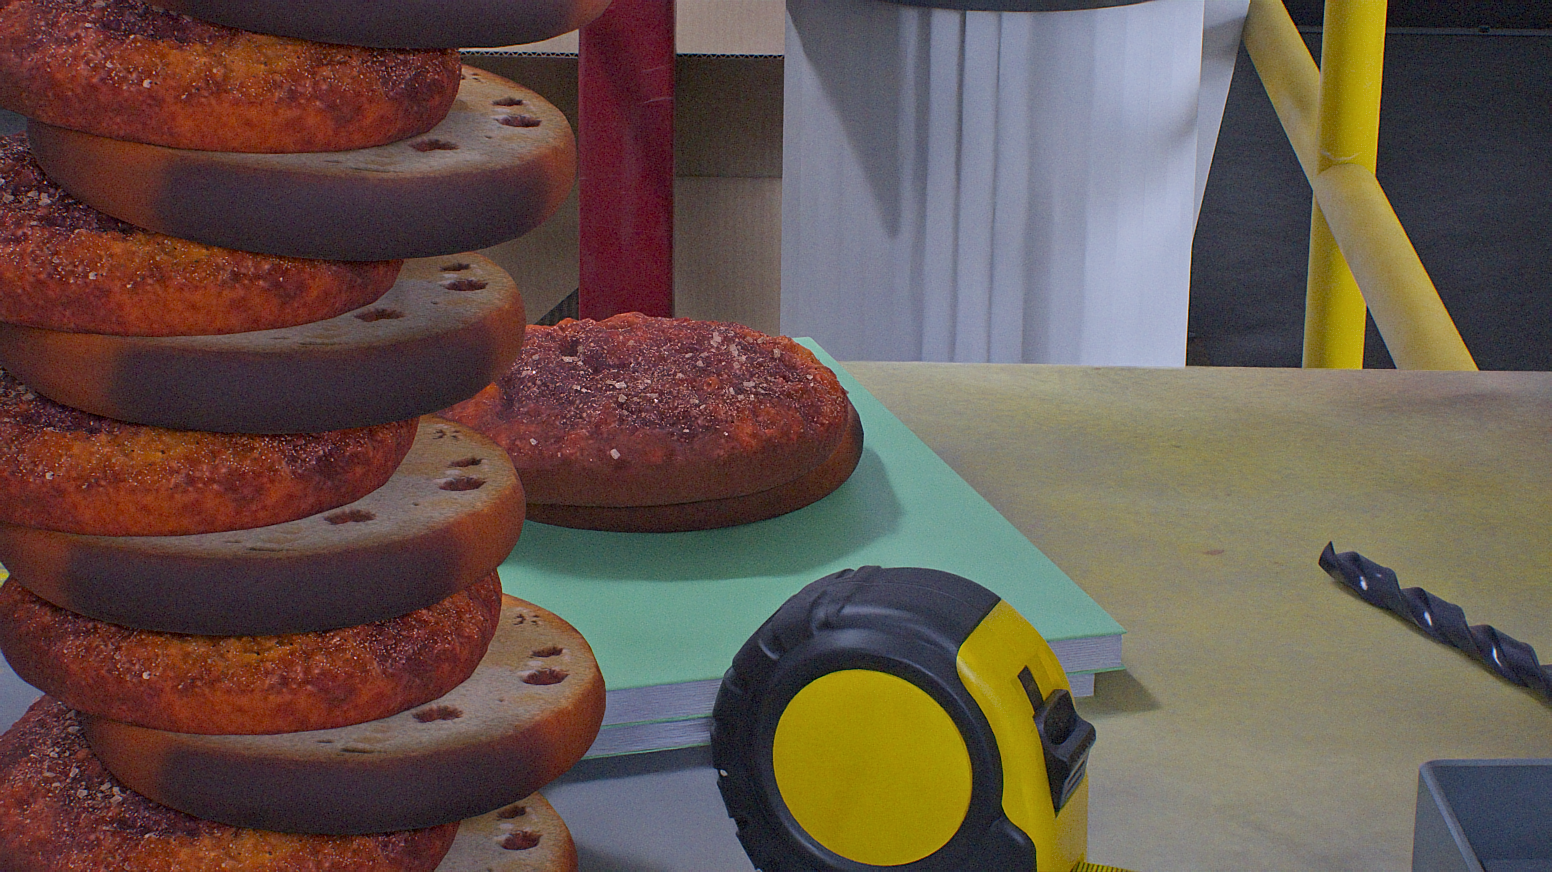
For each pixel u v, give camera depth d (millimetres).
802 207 2922
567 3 697
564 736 756
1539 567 993
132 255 705
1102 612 910
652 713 869
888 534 956
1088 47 2802
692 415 932
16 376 724
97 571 716
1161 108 2867
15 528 732
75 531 722
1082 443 1078
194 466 722
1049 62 2799
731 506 951
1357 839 838
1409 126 4984
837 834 783
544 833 796
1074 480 1049
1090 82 2810
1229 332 4156
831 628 774
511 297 749
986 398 1113
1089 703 906
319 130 693
